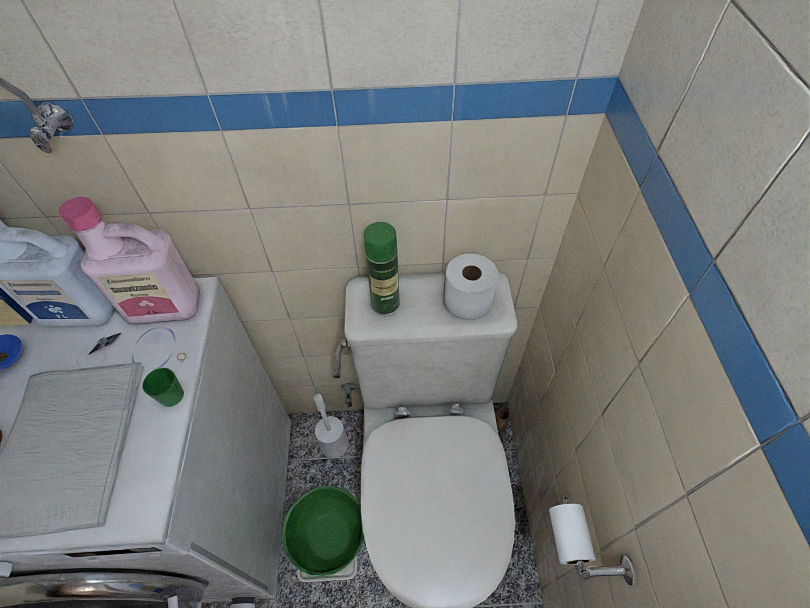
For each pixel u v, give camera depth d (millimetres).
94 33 760
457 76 838
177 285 1019
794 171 493
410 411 1443
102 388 994
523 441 1654
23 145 908
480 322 1139
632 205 824
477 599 1139
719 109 598
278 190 1014
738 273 577
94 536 847
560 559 969
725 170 591
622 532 926
